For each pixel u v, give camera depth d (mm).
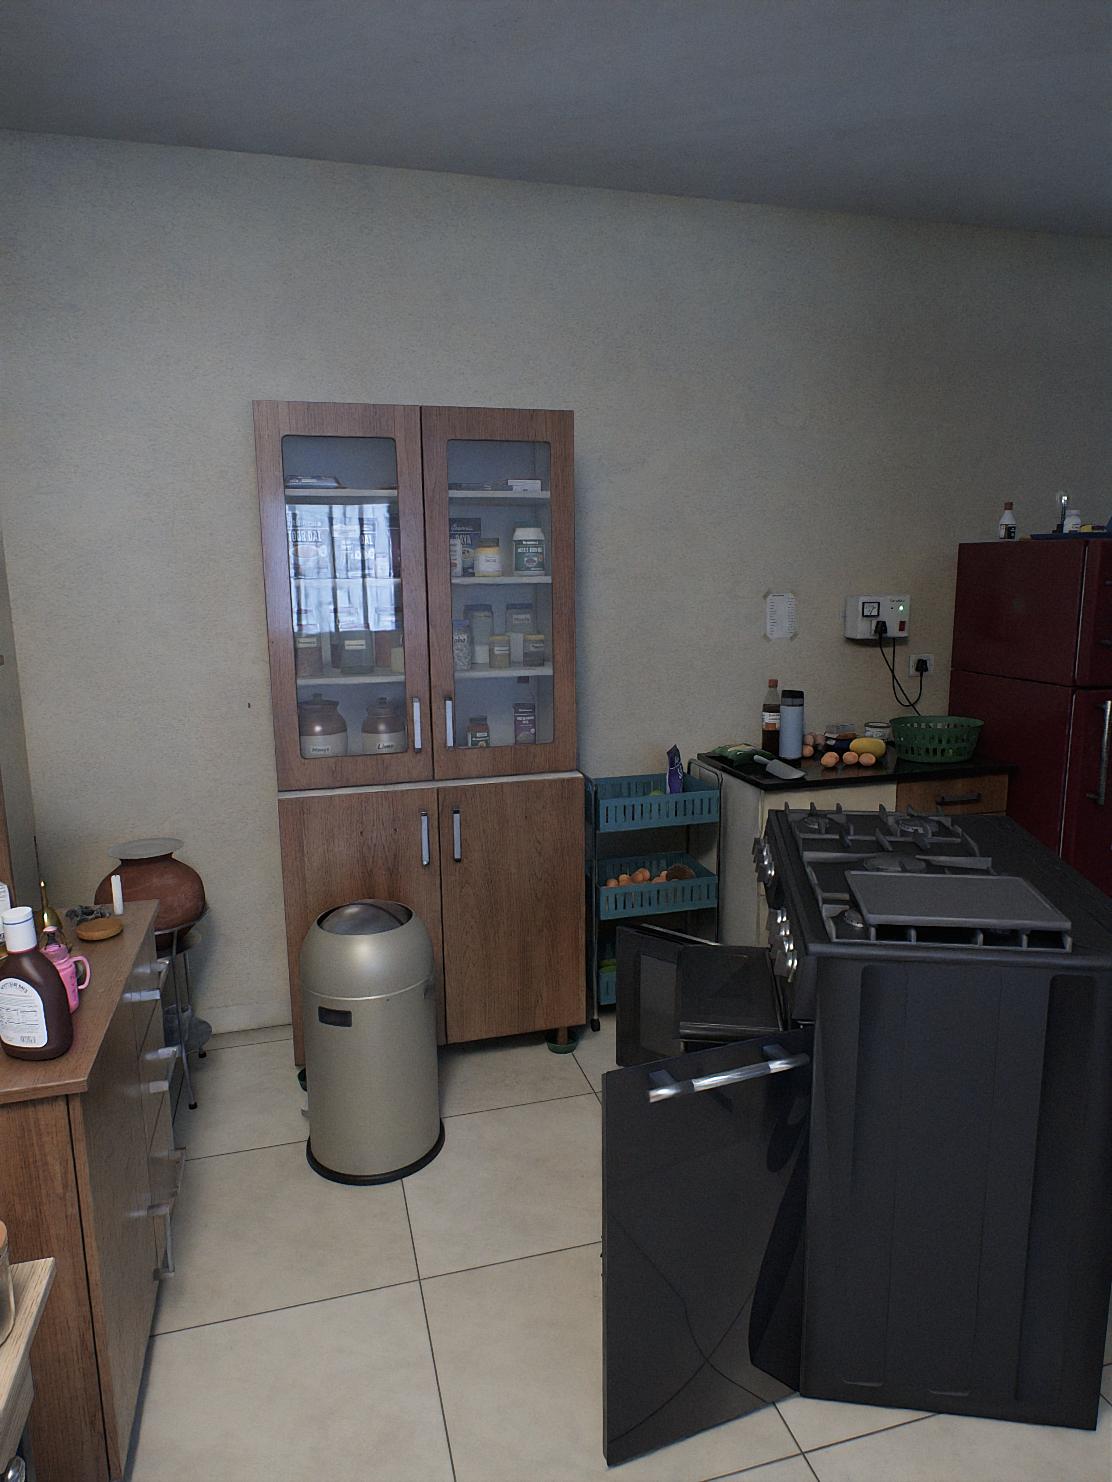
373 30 2141
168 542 2879
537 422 2701
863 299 3357
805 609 3501
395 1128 2391
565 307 3081
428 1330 1928
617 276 3110
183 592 2914
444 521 2678
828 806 3086
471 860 2785
